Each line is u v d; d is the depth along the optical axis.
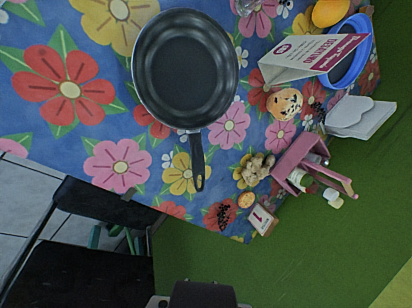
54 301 0.397
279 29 0.399
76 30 0.261
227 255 0.803
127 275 0.542
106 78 0.296
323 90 0.535
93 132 0.317
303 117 0.541
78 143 0.313
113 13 0.271
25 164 0.891
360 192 0.594
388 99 0.689
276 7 0.378
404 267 0.460
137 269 0.576
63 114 0.290
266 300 0.615
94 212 0.668
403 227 0.494
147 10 0.287
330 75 0.519
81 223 1.117
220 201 0.519
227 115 0.423
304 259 0.602
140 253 1.208
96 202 0.656
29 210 0.972
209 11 0.326
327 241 0.585
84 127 0.309
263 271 0.668
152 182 0.403
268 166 0.517
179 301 0.088
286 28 0.406
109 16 0.271
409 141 0.581
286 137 0.541
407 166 0.553
